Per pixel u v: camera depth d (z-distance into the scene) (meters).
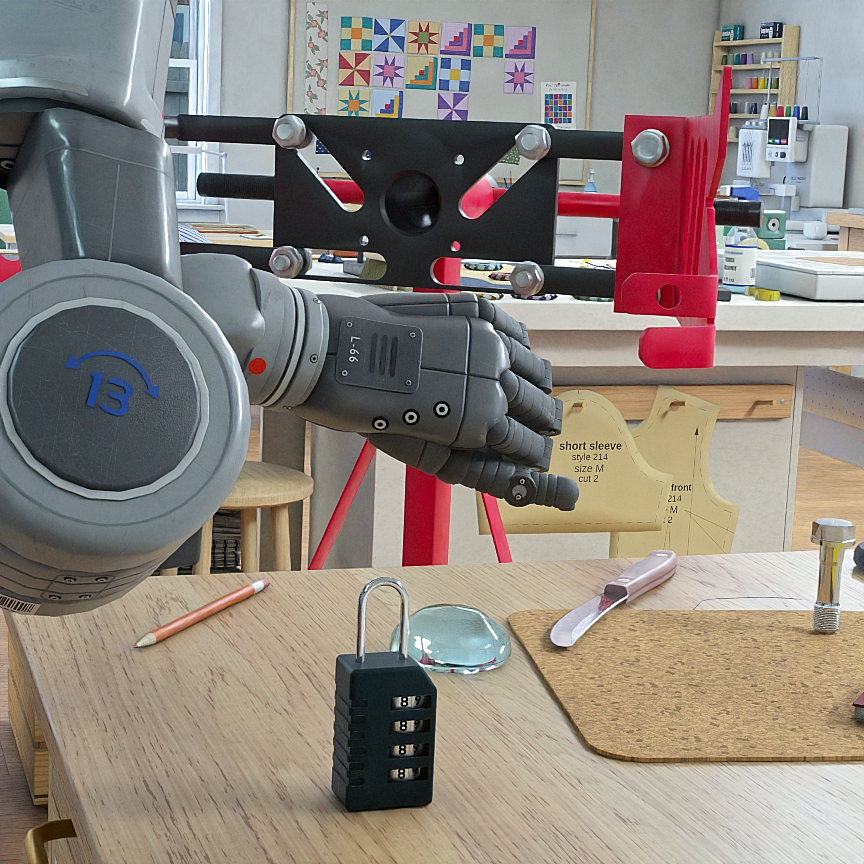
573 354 2.979
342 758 0.785
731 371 3.194
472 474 0.873
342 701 0.780
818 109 8.219
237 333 0.808
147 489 0.508
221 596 1.120
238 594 1.104
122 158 0.551
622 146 2.174
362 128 2.294
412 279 2.301
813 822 0.791
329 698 0.932
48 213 0.551
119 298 0.524
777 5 9.111
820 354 3.123
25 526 0.495
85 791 0.791
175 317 0.529
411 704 0.781
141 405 0.512
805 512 5.833
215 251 2.373
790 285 3.146
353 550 3.382
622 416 3.125
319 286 2.987
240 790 0.800
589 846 0.754
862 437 3.565
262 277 0.833
